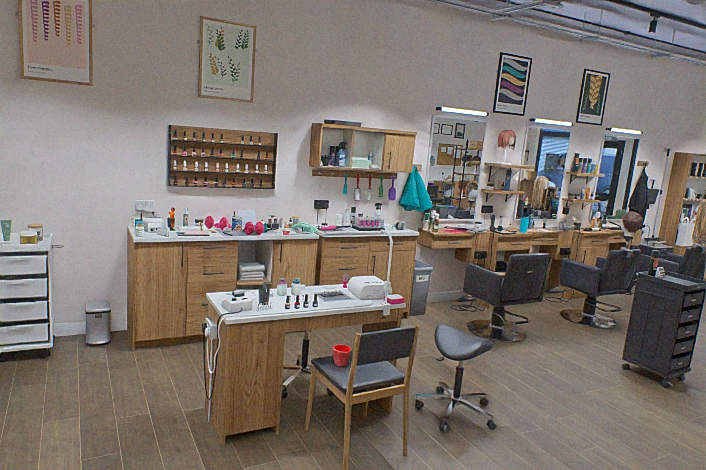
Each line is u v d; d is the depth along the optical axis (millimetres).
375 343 2774
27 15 3729
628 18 5480
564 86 6263
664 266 6117
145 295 4041
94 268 4283
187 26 4234
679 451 3330
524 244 5958
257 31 4495
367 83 5070
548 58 6059
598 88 6517
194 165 4476
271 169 4797
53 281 4164
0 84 3749
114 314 4428
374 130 4937
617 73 6636
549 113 6241
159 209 4422
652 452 3293
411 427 3345
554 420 3583
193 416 3261
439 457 3053
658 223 7672
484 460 3061
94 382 3570
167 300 4126
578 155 6456
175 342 4286
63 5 3815
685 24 5526
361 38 4946
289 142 4829
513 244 5818
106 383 3570
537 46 5948
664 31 5903
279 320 2993
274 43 4582
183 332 4238
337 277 4857
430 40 5293
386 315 3343
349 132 4940
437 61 5381
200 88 4356
